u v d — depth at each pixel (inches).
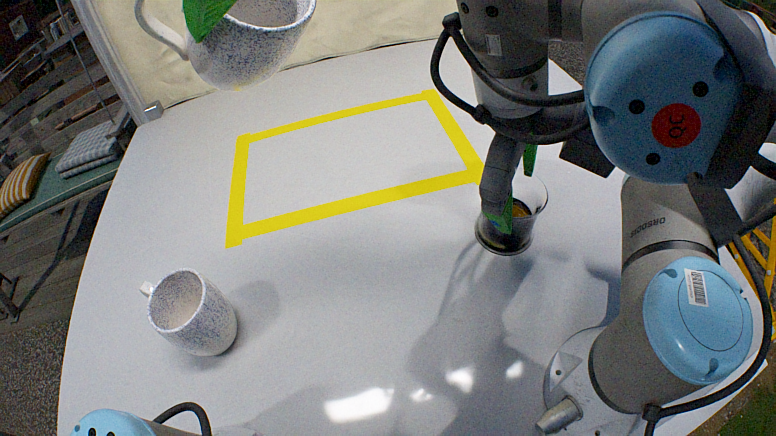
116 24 23.42
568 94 7.18
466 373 14.29
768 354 36.34
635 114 3.80
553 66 29.33
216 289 14.69
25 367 46.07
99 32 22.01
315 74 31.45
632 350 8.06
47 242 68.05
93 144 47.73
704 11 3.22
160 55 27.78
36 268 62.80
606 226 18.11
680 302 6.95
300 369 14.99
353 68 31.36
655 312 7.17
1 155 54.71
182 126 28.96
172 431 7.95
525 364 14.21
